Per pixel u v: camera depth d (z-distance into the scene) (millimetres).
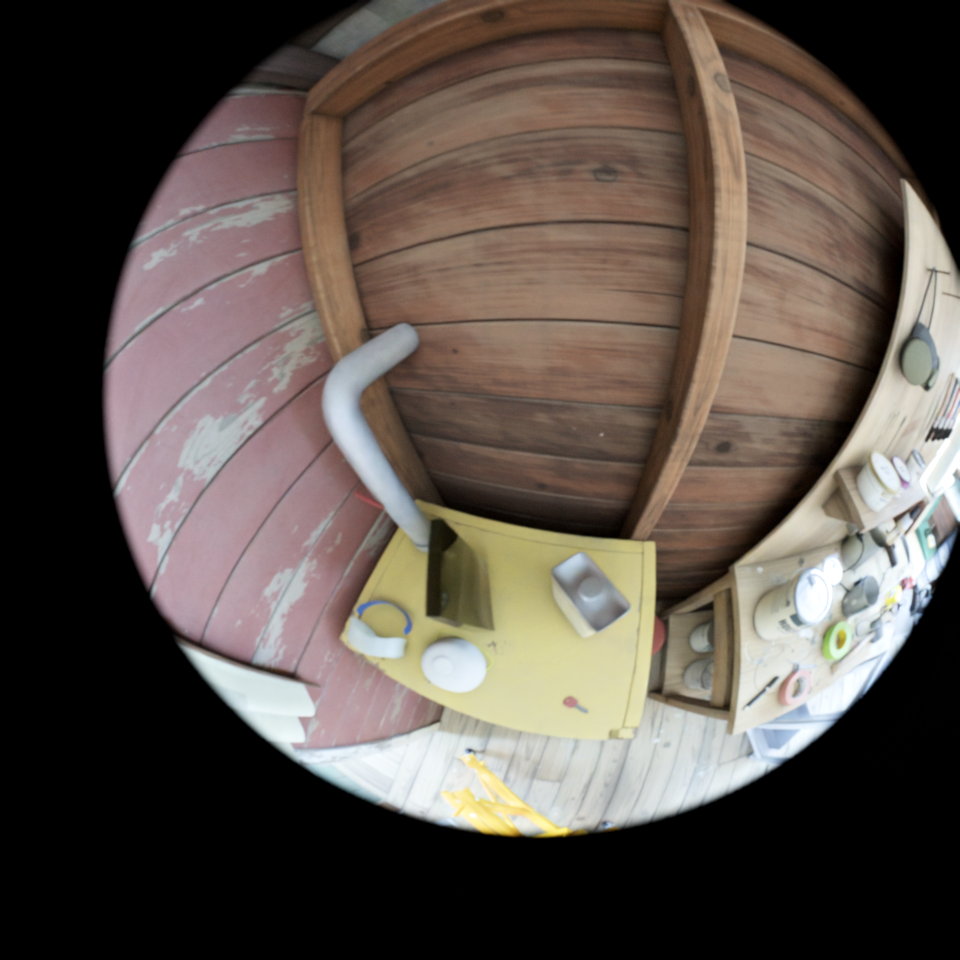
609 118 172
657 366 353
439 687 217
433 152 230
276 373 264
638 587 389
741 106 90
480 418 496
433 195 271
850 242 122
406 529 420
